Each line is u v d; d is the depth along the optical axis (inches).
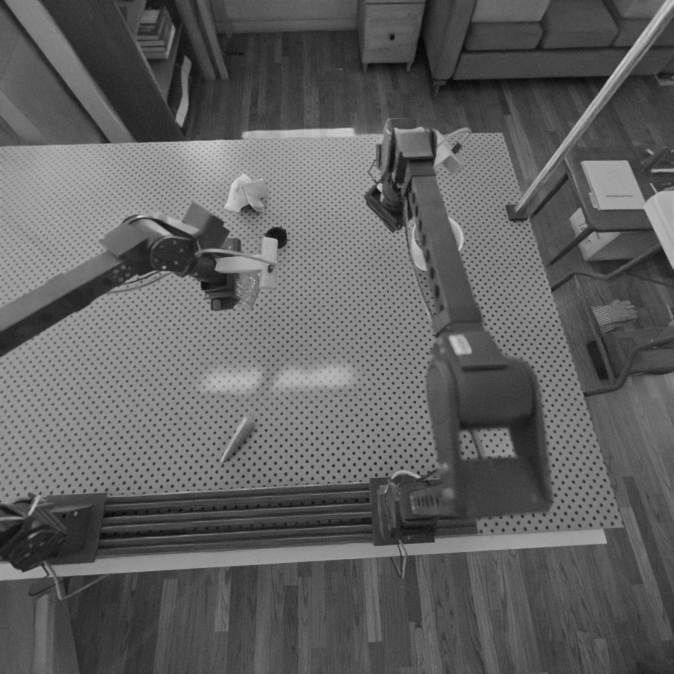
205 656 48.59
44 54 60.65
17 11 53.09
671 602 51.39
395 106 91.08
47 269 38.09
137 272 18.16
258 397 33.03
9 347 14.56
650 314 69.06
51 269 38.09
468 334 11.86
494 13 75.50
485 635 49.74
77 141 67.30
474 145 45.68
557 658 48.84
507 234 40.37
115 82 64.91
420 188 16.59
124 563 28.04
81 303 16.26
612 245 67.81
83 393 33.03
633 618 50.63
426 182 16.84
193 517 28.16
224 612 50.48
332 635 49.59
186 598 51.07
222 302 25.97
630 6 76.13
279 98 91.86
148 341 35.05
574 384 33.77
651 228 56.50
